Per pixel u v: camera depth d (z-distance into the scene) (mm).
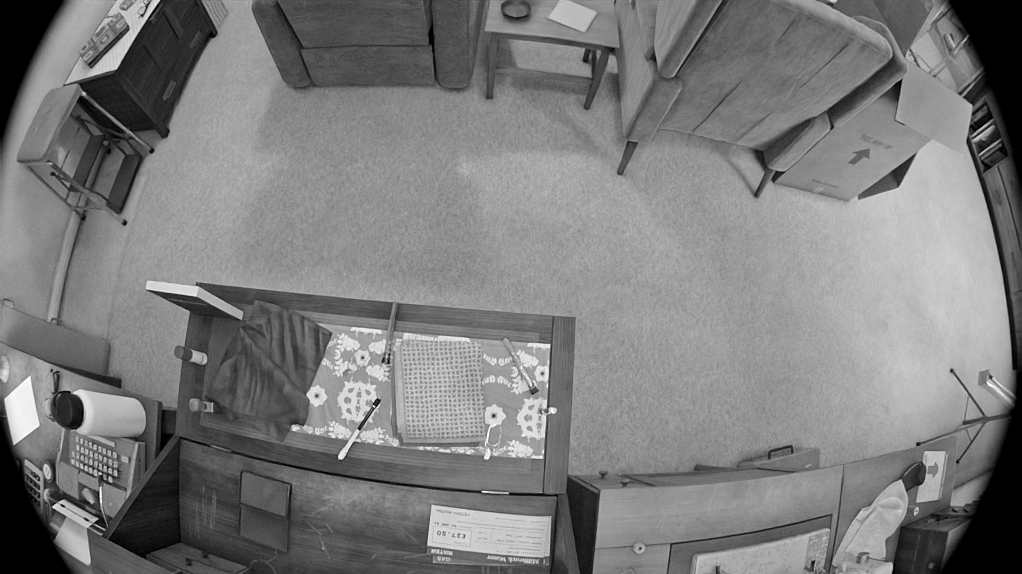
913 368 1697
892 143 1385
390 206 1732
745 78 1213
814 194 1910
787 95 1240
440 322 864
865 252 1851
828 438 1581
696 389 1614
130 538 520
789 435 1579
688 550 759
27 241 1226
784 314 1722
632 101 1528
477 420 789
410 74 1760
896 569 712
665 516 778
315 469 788
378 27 1474
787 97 1251
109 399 665
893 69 920
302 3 1290
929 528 662
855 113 1186
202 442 755
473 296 1657
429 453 794
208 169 1732
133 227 1632
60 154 1380
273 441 773
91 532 425
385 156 1791
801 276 1778
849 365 1679
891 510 763
